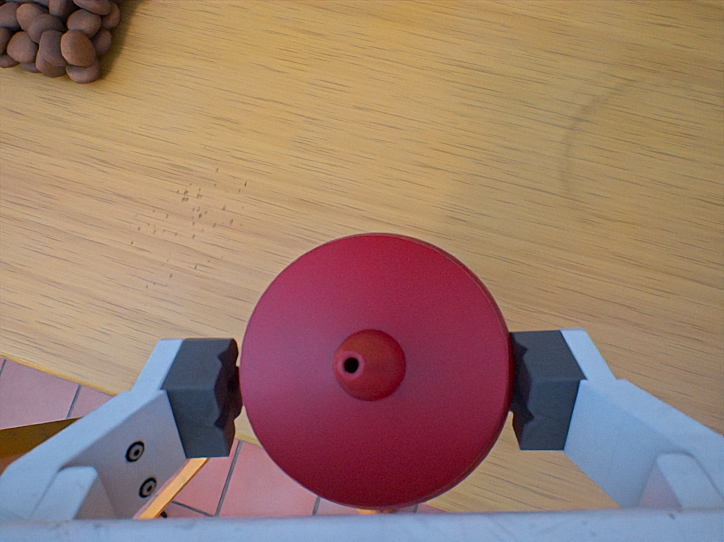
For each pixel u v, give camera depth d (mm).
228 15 304
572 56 281
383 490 83
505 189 271
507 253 265
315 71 293
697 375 247
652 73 275
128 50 306
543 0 288
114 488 84
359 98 287
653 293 255
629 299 256
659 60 276
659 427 78
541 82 280
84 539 56
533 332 101
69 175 295
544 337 99
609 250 261
